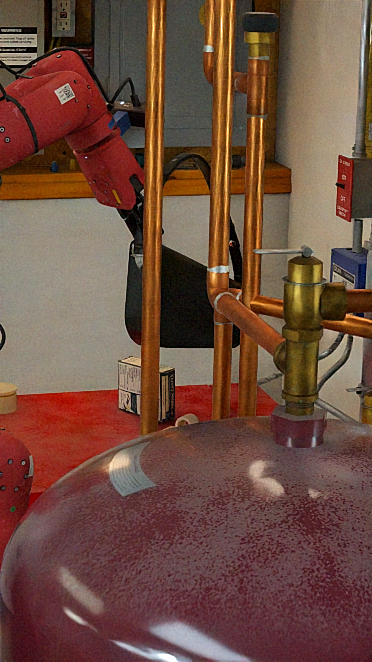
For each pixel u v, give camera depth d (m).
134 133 4.025
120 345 4.135
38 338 4.073
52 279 4.045
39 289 4.043
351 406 3.803
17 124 2.166
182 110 4.038
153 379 1.948
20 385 4.091
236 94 4.069
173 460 1.537
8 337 4.052
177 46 3.995
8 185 3.948
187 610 1.358
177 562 1.393
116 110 2.419
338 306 1.512
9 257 4.003
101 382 4.146
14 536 1.561
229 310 1.718
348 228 3.770
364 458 1.528
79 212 4.021
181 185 4.060
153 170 1.885
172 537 1.418
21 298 4.036
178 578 1.380
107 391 2.960
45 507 1.556
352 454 1.535
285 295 1.515
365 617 1.344
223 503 1.447
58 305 4.066
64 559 1.452
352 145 3.722
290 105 4.117
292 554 1.384
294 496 1.449
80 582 1.421
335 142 3.825
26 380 4.092
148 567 1.398
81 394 2.939
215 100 1.733
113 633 1.375
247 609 1.348
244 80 1.889
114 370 4.147
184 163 4.171
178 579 1.380
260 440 1.563
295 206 4.116
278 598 1.352
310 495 1.451
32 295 4.042
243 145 4.107
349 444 1.561
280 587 1.359
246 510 1.434
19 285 4.027
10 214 3.977
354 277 2.972
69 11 3.959
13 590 1.490
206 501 1.453
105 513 1.478
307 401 1.531
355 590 1.359
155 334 1.935
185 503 1.455
